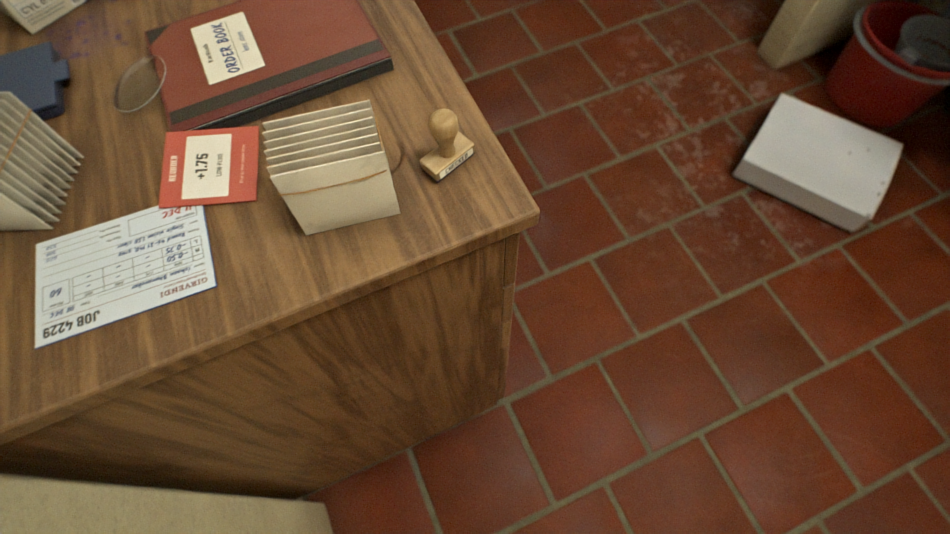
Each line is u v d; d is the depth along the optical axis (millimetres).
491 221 455
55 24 593
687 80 1763
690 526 1151
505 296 631
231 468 732
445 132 429
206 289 431
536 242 1492
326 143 396
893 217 1497
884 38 1646
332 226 448
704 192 1553
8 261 451
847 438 1225
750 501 1170
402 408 858
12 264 449
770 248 1461
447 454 1235
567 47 1853
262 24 558
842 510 1156
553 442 1240
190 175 476
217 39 549
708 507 1167
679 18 1905
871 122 1640
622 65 1804
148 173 491
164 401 471
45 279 440
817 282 1409
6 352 412
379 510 1184
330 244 449
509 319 714
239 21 562
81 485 484
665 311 1384
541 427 1257
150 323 420
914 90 1493
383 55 531
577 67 1806
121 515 520
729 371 1305
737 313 1375
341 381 625
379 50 534
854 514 1152
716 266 1440
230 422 583
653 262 1451
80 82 549
